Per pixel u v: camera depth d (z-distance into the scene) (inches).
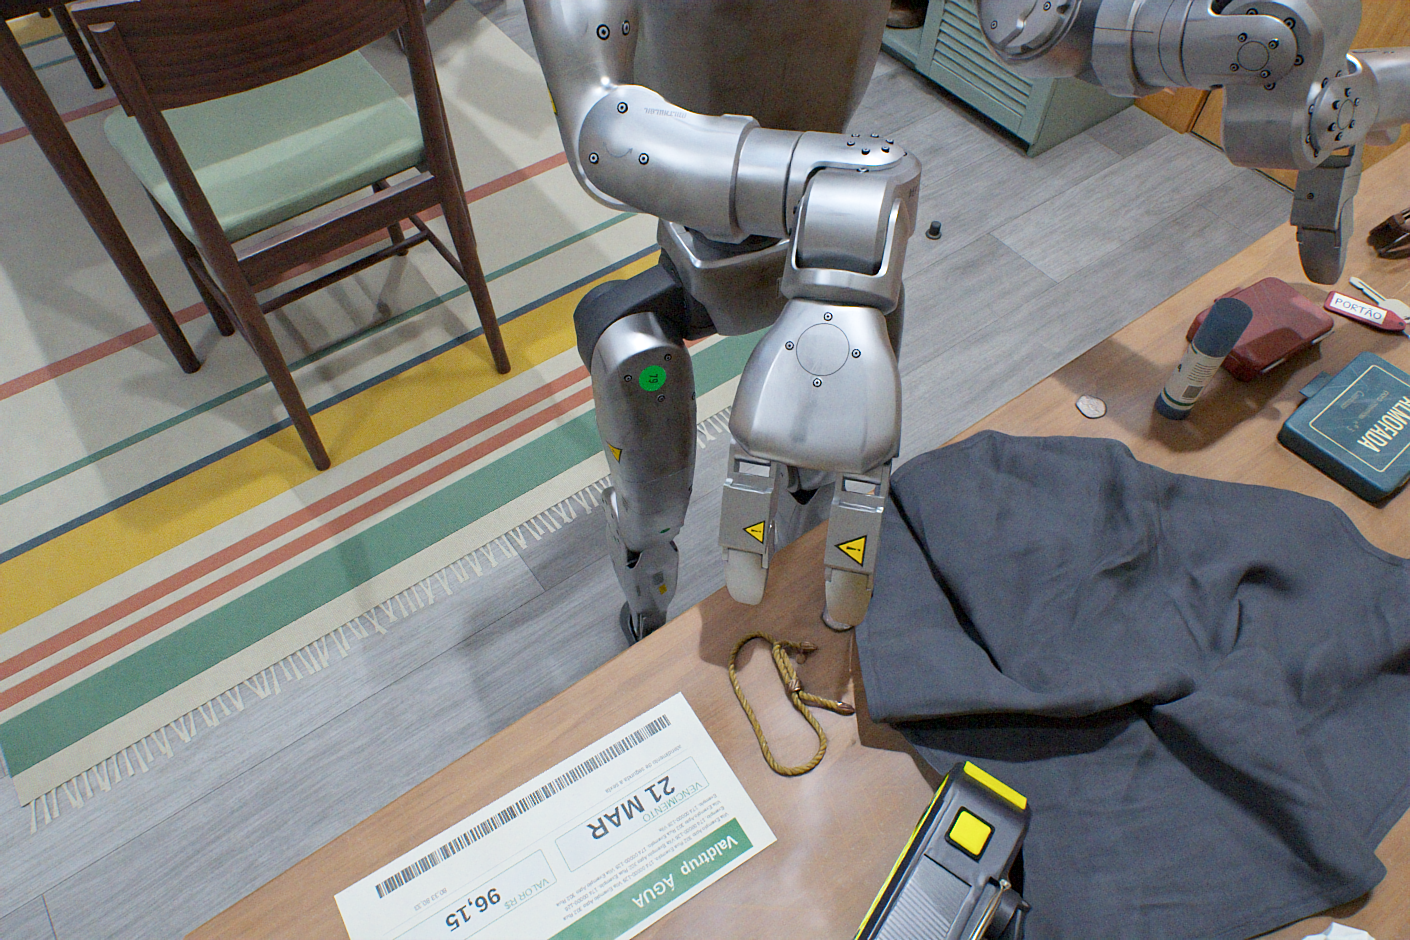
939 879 16.78
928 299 74.77
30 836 50.32
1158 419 27.04
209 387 68.48
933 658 20.93
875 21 27.19
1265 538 23.53
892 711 20.52
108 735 53.41
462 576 59.79
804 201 18.78
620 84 21.57
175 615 57.82
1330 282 23.62
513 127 87.15
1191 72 20.30
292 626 57.47
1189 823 20.28
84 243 77.33
